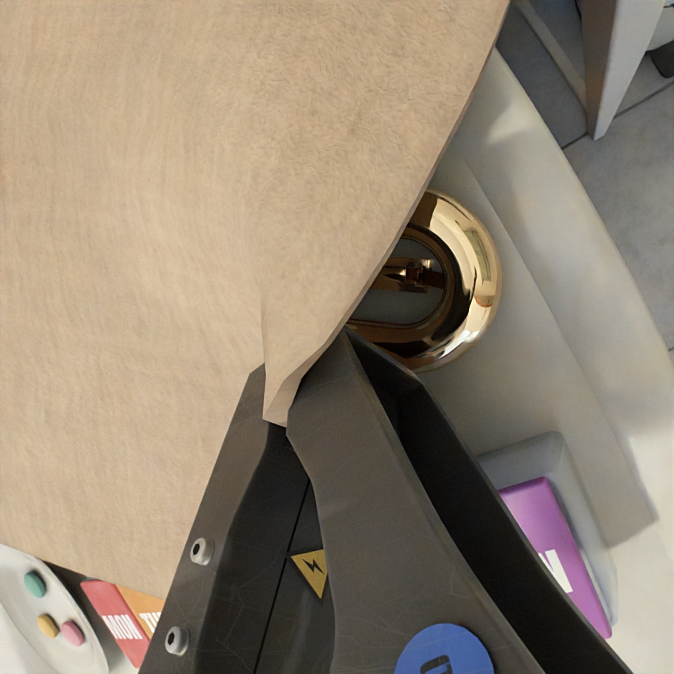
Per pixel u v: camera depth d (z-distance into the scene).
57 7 0.096
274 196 0.076
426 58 0.075
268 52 0.079
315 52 0.077
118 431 0.125
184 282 0.103
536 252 0.109
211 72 0.083
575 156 0.813
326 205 0.074
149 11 0.089
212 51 0.083
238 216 0.082
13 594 0.256
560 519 0.095
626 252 0.814
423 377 0.128
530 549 0.064
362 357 0.091
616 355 0.106
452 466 0.080
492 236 0.113
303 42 0.078
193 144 0.086
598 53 0.312
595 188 0.812
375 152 0.074
